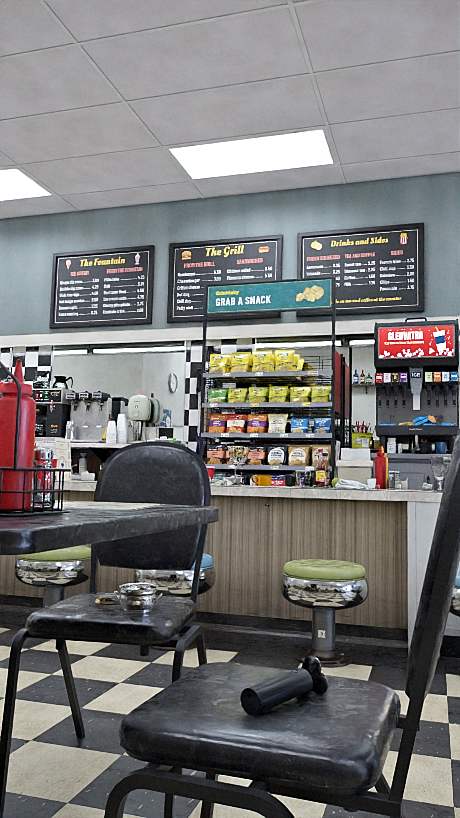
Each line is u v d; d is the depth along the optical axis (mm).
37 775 1804
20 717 2225
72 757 1923
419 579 3180
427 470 4735
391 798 841
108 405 6001
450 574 840
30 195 5857
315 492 3358
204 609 3595
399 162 5085
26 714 2253
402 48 3739
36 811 1613
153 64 3940
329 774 851
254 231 5652
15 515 1001
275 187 5573
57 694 2463
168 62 3917
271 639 3370
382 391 4988
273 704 1001
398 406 4943
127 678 2674
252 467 5137
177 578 3067
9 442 1032
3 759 1596
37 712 2274
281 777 870
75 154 5076
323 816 1621
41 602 3876
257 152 4982
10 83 4167
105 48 3802
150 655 3021
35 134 4789
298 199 5569
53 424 6034
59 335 6093
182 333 5745
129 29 3633
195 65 3940
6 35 3707
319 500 3479
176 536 2017
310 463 5587
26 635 1696
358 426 5208
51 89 4222
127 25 3601
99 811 1620
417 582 3181
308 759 865
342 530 3429
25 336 6196
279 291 5243
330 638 2984
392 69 3932
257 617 3506
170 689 1096
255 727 939
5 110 4481
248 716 983
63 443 4237
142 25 3598
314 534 3468
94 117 4540
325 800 866
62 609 1712
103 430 5979
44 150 5024
